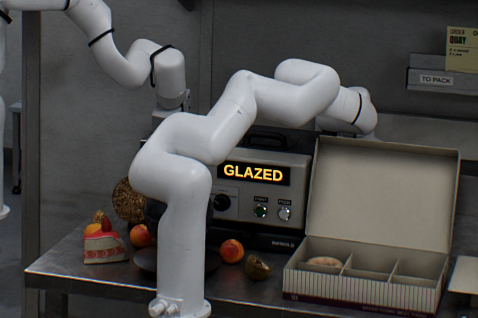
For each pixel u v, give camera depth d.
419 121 3.199
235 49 3.357
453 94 3.204
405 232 2.741
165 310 2.475
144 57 3.035
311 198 2.822
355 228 2.771
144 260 2.718
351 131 2.929
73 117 3.526
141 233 2.857
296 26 3.299
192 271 2.476
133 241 2.862
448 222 2.727
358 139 2.809
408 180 2.785
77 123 3.525
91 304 3.596
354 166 2.828
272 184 2.839
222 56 3.371
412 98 3.237
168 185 2.450
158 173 2.469
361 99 2.872
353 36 3.258
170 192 2.448
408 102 3.241
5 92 6.416
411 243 2.729
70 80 3.512
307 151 2.917
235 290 2.645
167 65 3.010
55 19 3.499
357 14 3.247
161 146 2.552
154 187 2.475
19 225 5.655
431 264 2.715
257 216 2.861
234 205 2.872
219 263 2.726
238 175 2.857
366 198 2.792
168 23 3.402
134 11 3.426
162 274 2.487
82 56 3.491
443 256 2.704
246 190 2.860
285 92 2.615
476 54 3.041
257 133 2.936
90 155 3.528
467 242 2.968
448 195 2.751
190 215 2.452
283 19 3.306
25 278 2.728
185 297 2.479
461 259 2.726
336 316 2.532
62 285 2.704
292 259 2.668
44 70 3.531
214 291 2.637
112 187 3.523
